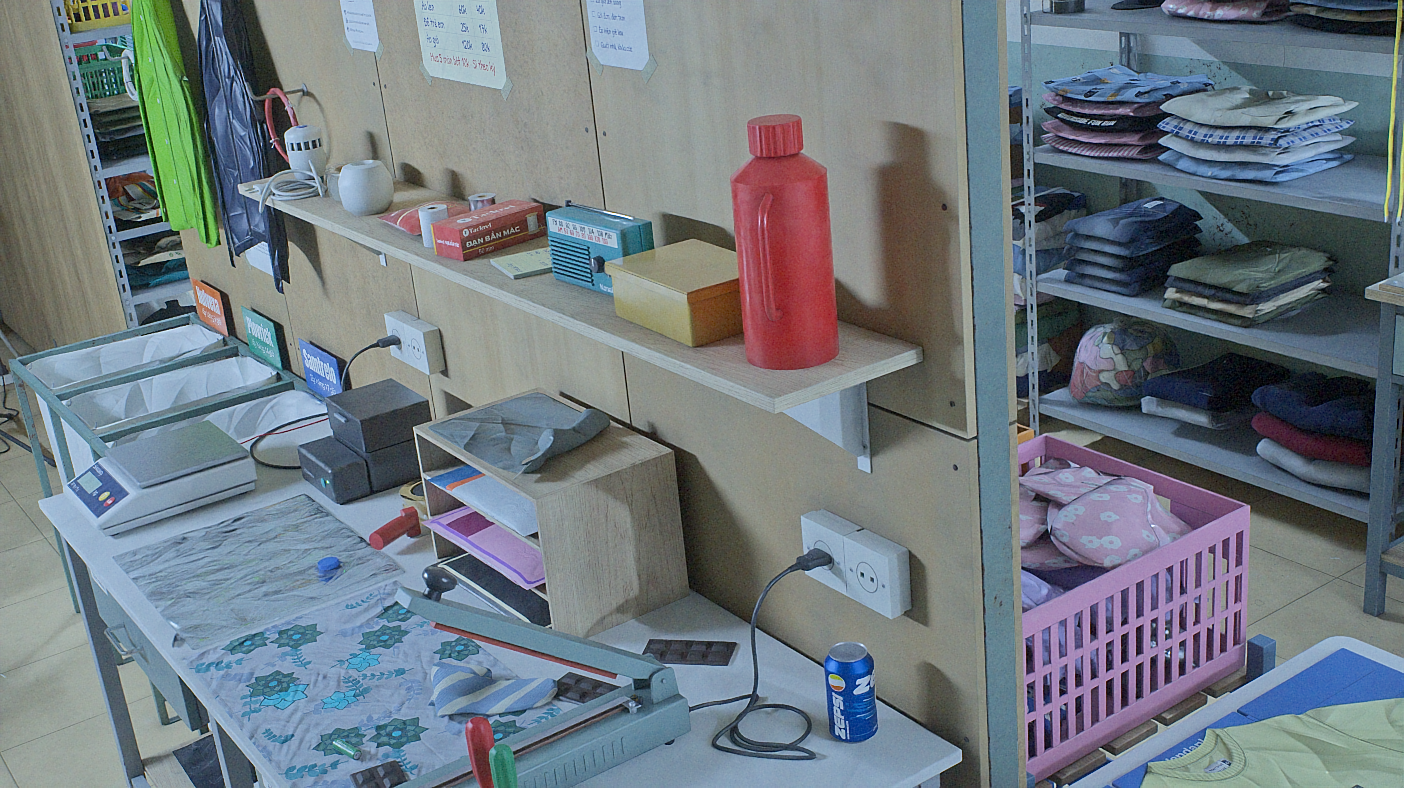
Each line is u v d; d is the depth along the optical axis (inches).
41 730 150.72
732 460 89.90
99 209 203.92
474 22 100.67
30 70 209.45
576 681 87.80
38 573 183.53
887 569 77.99
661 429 95.65
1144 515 91.14
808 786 77.09
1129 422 179.72
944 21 66.08
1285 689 84.40
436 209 97.80
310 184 117.70
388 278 124.89
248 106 130.44
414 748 83.48
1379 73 158.92
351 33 117.23
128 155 208.82
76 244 216.21
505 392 112.75
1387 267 164.30
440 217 97.73
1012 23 197.65
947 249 69.92
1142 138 168.70
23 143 226.02
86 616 122.69
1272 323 161.95
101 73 239.43
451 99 106.57
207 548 109.48
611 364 98.54
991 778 79.34
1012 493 75.09
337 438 117.98
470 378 117.16
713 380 72.41
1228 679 93.62
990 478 73.84
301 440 126.91
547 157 97.79
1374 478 142.29
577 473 91.16
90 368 164.87
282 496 116.69
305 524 111.63
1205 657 91.96
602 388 100.42
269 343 151.82
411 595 71.75
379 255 124.76
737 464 89.58
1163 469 180.30
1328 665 86.13
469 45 102.14
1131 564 85.77
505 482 91.03
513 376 110.88
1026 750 84.57
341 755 83.55
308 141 116.91
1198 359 188.36
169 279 213.16
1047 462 101.08
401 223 101.94
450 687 86.53
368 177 106.52
